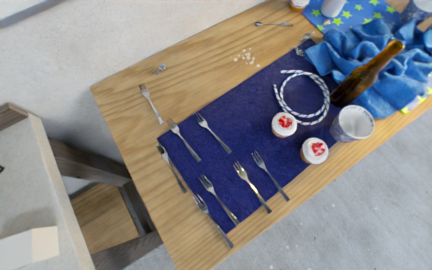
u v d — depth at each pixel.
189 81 0.633
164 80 0.635
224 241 0.486
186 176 0.533
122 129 0.582
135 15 0.531
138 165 0.547
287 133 0.527
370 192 1.346
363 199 1.332
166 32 0.630
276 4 0.742
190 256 0.475
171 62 0.657
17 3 0.369
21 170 0.523
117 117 0.594
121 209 1.111
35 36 0.443
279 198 0.518
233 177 0.532
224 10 0.685
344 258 1.219
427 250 1.230
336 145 0.564
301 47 0.671
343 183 1.367
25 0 0.372
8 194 0.503
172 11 0.582
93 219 1.094
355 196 1.339
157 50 0.668
